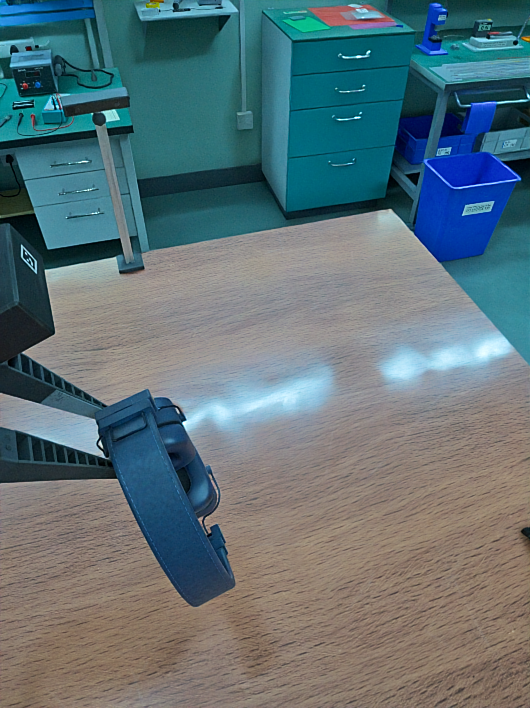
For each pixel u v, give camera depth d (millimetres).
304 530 810
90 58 2547
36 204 2272
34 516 821
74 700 651
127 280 1222
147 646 696
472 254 2754
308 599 740
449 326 1125
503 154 3114
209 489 499
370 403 981
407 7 2785
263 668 679
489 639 703
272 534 805
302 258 1285
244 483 865
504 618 722
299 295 1190
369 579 759
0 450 314
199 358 1055
